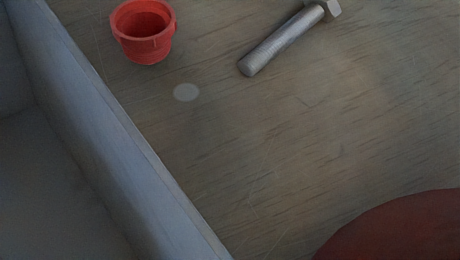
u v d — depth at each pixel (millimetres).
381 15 467
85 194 404
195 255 272
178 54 455
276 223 398
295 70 447
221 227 397
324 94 438
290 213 400
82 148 370
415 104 433
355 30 461
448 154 416
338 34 460
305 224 397
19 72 411
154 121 431
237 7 472
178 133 427
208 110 434
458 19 464
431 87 439
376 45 455
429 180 408
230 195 407
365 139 422
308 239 392
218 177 412
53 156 416
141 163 275
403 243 334
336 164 415
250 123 429
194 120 431
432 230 330
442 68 446
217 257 246
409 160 415
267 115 432
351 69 446
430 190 387
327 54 452
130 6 439
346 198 404
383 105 433
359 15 467
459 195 371
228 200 405
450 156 415
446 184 406
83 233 392
